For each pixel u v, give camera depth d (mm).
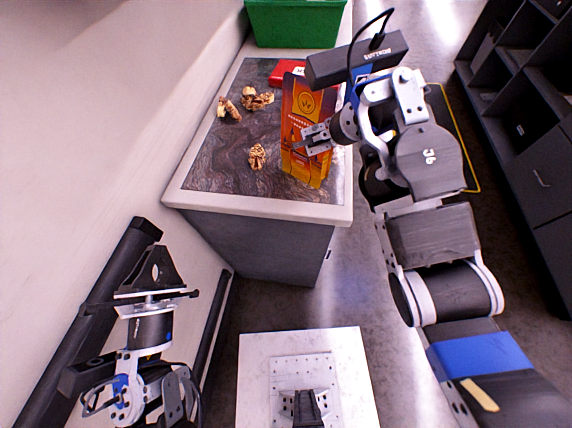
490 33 1968
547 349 1106
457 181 194
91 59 366
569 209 1125
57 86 323
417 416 1001
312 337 773
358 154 1852
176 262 670
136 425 293
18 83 282
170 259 352
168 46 538
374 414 662
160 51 515
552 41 1365
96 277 417
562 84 1369
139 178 493
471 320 203
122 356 274
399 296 225
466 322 203
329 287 1309
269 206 533
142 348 280
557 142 1215
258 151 601
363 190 277
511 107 1740
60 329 363
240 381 718
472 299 196
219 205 542
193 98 666
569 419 135
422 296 205
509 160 1585
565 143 1175
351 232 1486
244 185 568
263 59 903
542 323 1164
